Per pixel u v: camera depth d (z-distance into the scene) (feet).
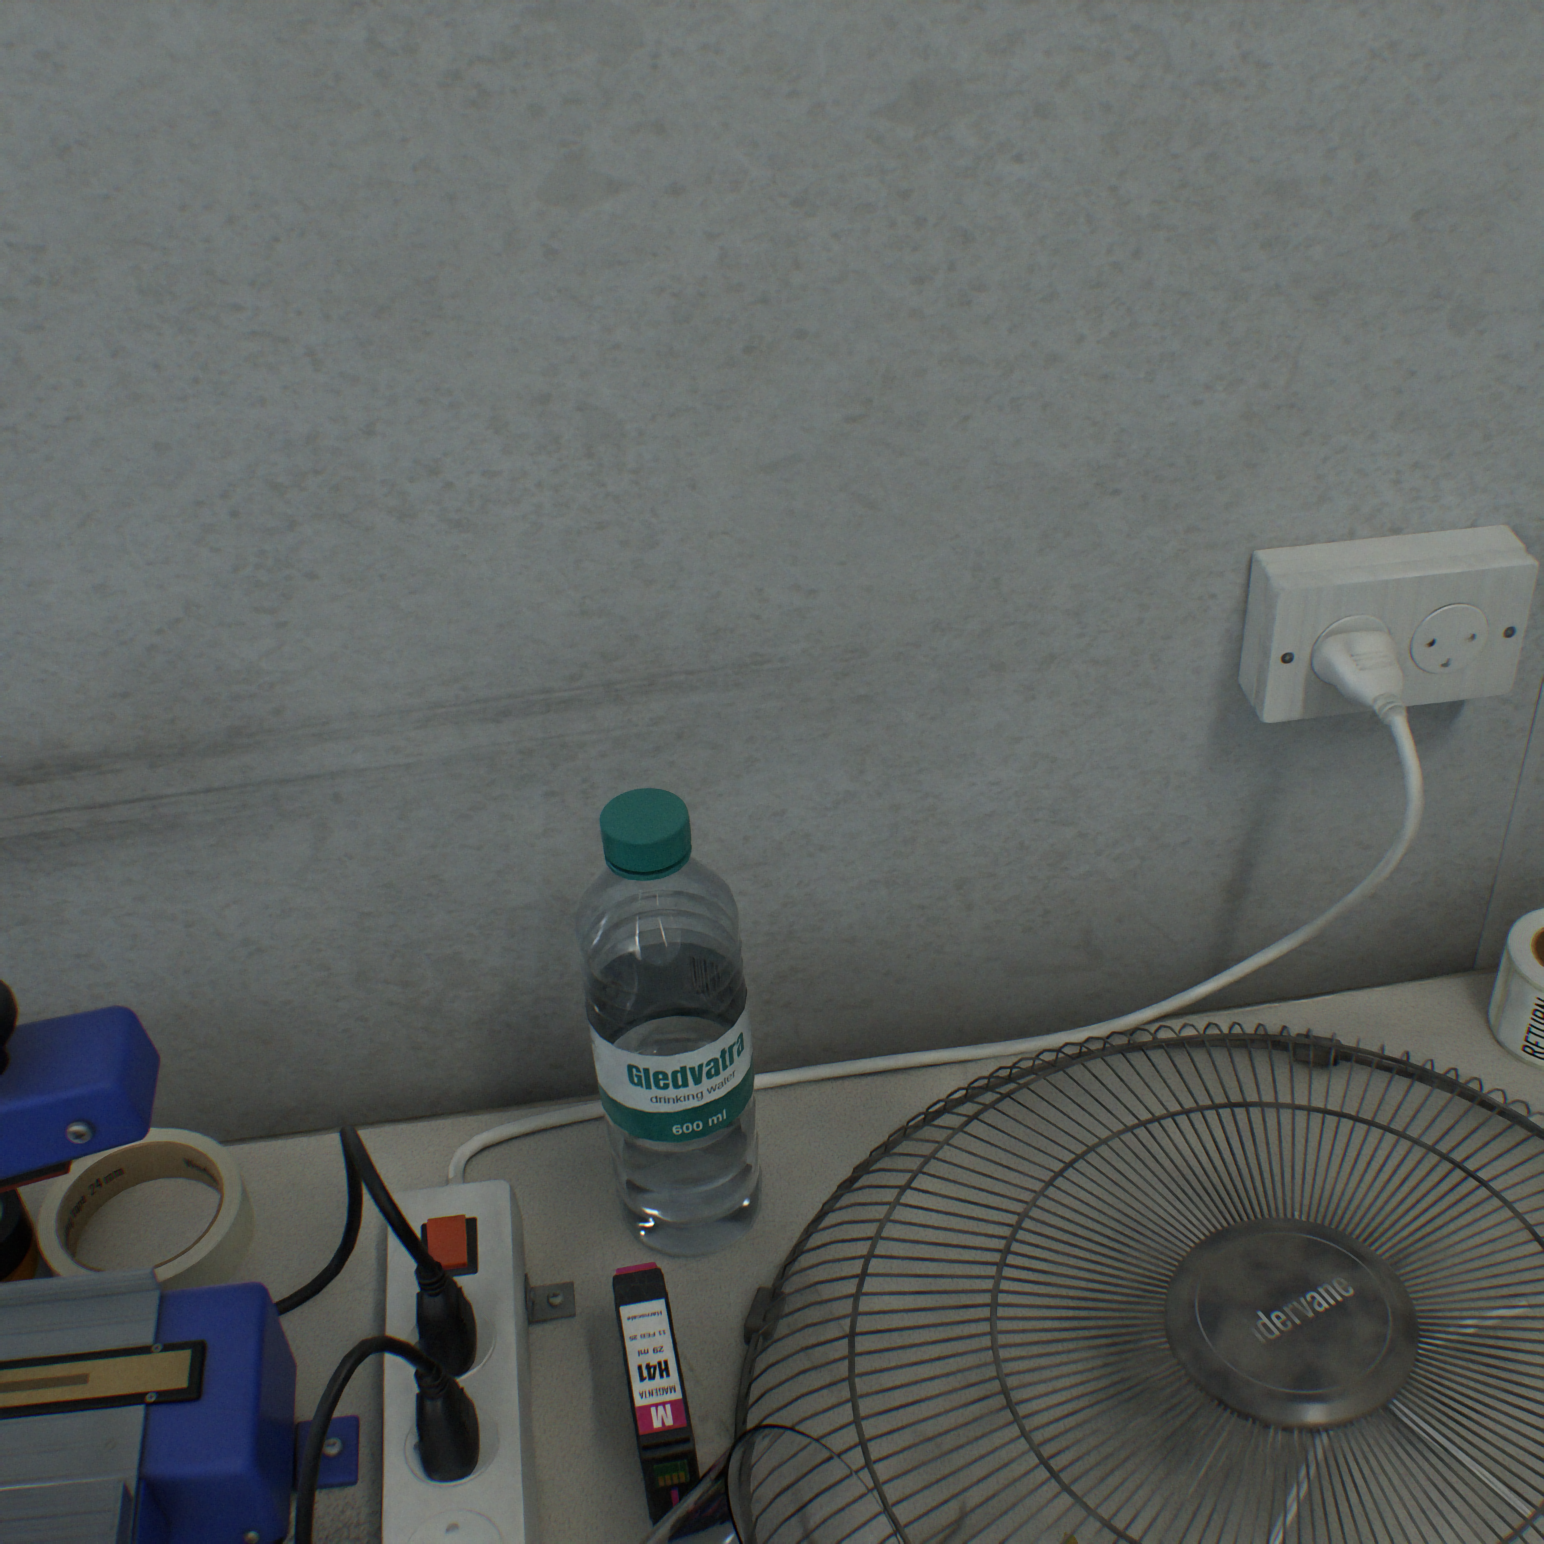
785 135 2.162
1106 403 2.445
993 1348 2.213
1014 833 2.877
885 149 2.191
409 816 2.685
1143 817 2.897
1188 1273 2.257
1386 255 2.369
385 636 2.496
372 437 2.318
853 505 2.483
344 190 2.121
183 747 2.554
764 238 2.237
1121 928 3.037
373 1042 2.944
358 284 2.193
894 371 2.372
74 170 2.054
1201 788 2.879
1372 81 2.221
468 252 2.191
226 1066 2.930
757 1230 2.668
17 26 1.946
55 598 2.383
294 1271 2.633
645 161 2.157
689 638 2.572
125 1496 2.065
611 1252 2.646
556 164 2.142
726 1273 2.610
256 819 2.647
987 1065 2.906
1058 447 2.475
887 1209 2.690
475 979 2.894
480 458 2.359
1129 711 2.765
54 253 2.108
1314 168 2.282
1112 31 2.140
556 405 2.330
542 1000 2.942
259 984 2.836
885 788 2.785
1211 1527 2.266
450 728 2.603
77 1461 2.135
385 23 2.013
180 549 2.369
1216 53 2.174
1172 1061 2.623
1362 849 3.012
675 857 2.246
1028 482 2.501
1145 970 3.105
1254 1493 2.300
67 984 2.779
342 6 1.994
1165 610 2.663
